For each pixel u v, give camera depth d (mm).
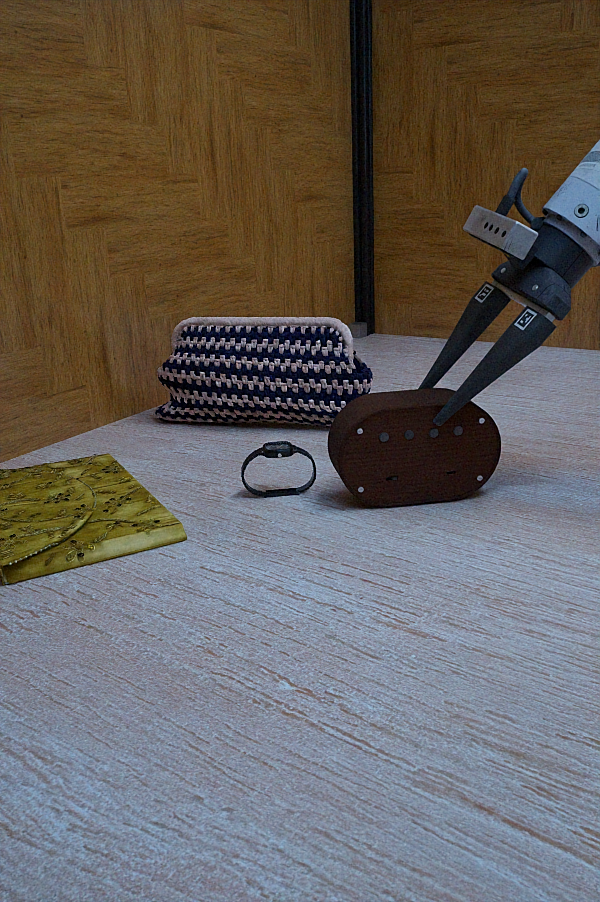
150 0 1048
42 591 649
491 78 1372
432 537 716
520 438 968
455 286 1513
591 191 699
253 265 1311
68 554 686
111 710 499
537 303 715
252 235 1298
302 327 1003
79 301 1020
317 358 993
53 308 987
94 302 1041
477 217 741
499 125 1387
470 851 386
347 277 1568
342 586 638
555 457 900
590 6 1263
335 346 995
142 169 1078
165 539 720
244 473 889
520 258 692
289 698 504
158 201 1111
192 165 1158
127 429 1065
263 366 1004
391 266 1572
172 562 689
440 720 478
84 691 519
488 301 783
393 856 385
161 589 644
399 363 1370
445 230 1492
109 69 1008
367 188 1525
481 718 478
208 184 1192
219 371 1017
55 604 628
